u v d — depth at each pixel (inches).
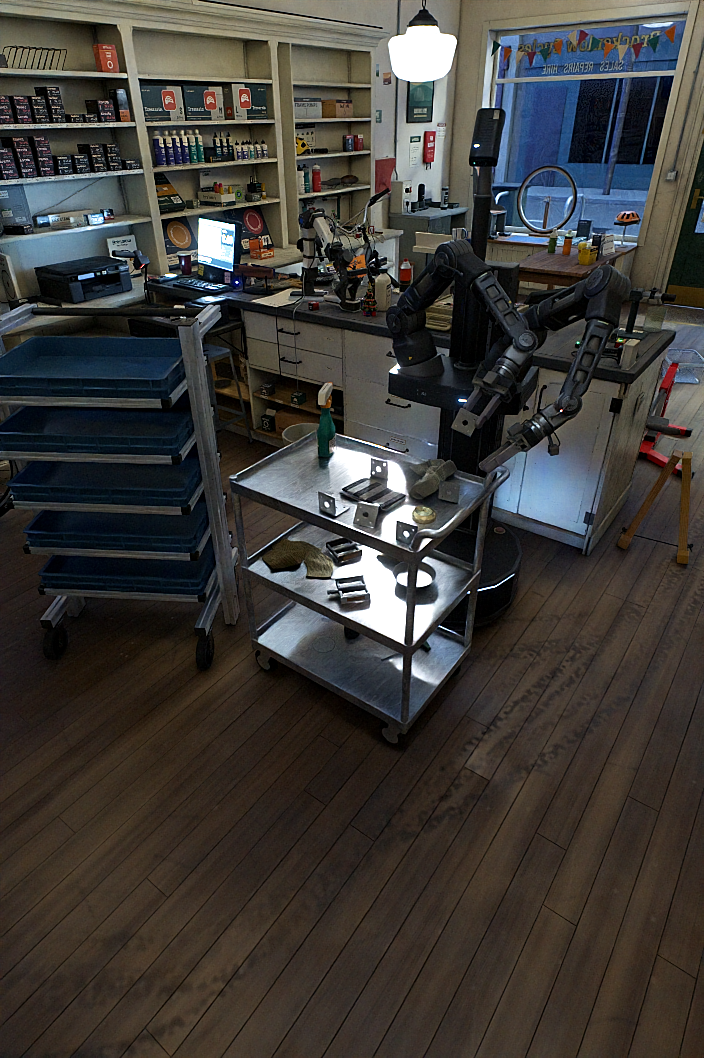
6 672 91.38
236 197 184.11
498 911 62.91
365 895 64.40
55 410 88.20
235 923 62.36
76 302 144.54
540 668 90.40
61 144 147.30
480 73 261.03
